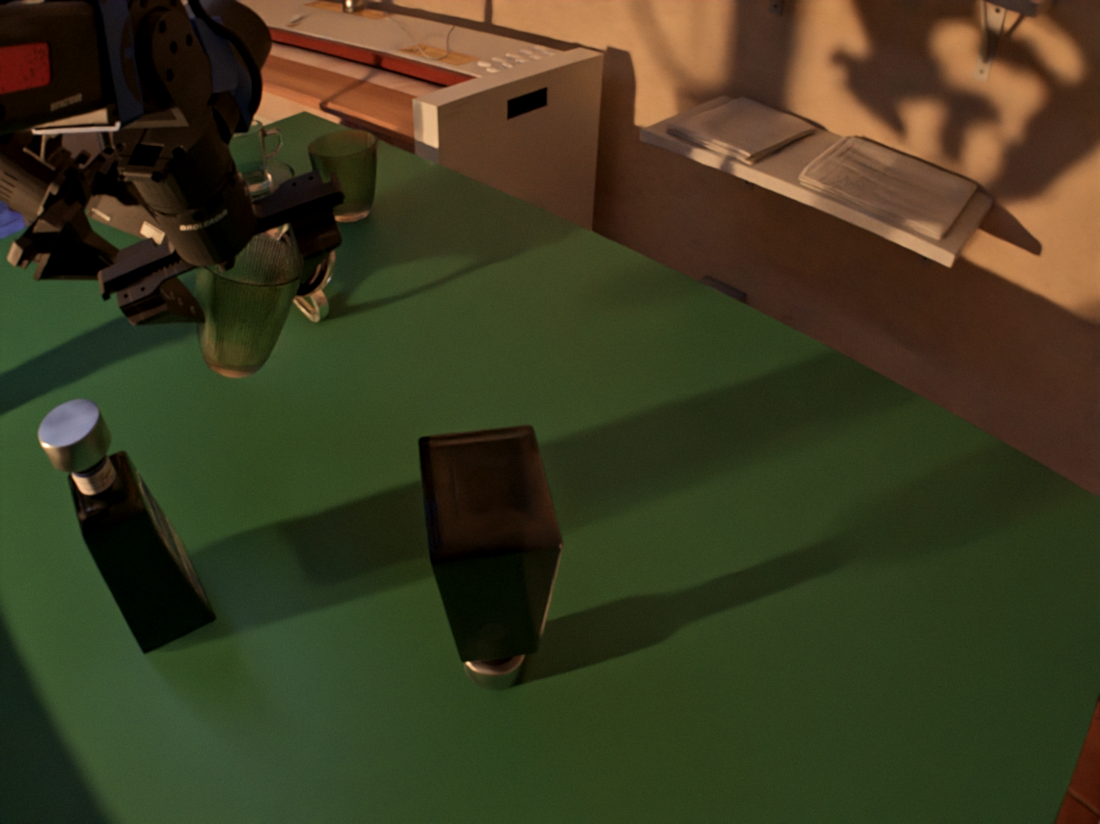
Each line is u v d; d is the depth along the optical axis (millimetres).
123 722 419
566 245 867
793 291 1370
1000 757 415
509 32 1492
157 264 445
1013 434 1183
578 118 1317
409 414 649
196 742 416
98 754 399
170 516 551
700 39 1221
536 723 445
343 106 1222
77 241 455
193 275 810
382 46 1334
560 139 1308
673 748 433
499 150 1200
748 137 1075
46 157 448
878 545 553
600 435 637
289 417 641
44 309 759
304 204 468
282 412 645
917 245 898
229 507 562
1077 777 1197
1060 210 950
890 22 986
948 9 915
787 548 552
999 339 1124
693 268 1506
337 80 1311
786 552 549
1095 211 911
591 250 861
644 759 427
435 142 1090
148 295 435
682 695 461
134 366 687
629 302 785
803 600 516
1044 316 1047
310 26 1480
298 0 1705
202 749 413
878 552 548
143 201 531
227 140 379
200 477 584
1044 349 1072
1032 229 996
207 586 506
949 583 525
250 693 447
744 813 400
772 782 414
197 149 348
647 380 692
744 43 1171
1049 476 610
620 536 558
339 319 749
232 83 350
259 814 386
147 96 295
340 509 567
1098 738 1256
